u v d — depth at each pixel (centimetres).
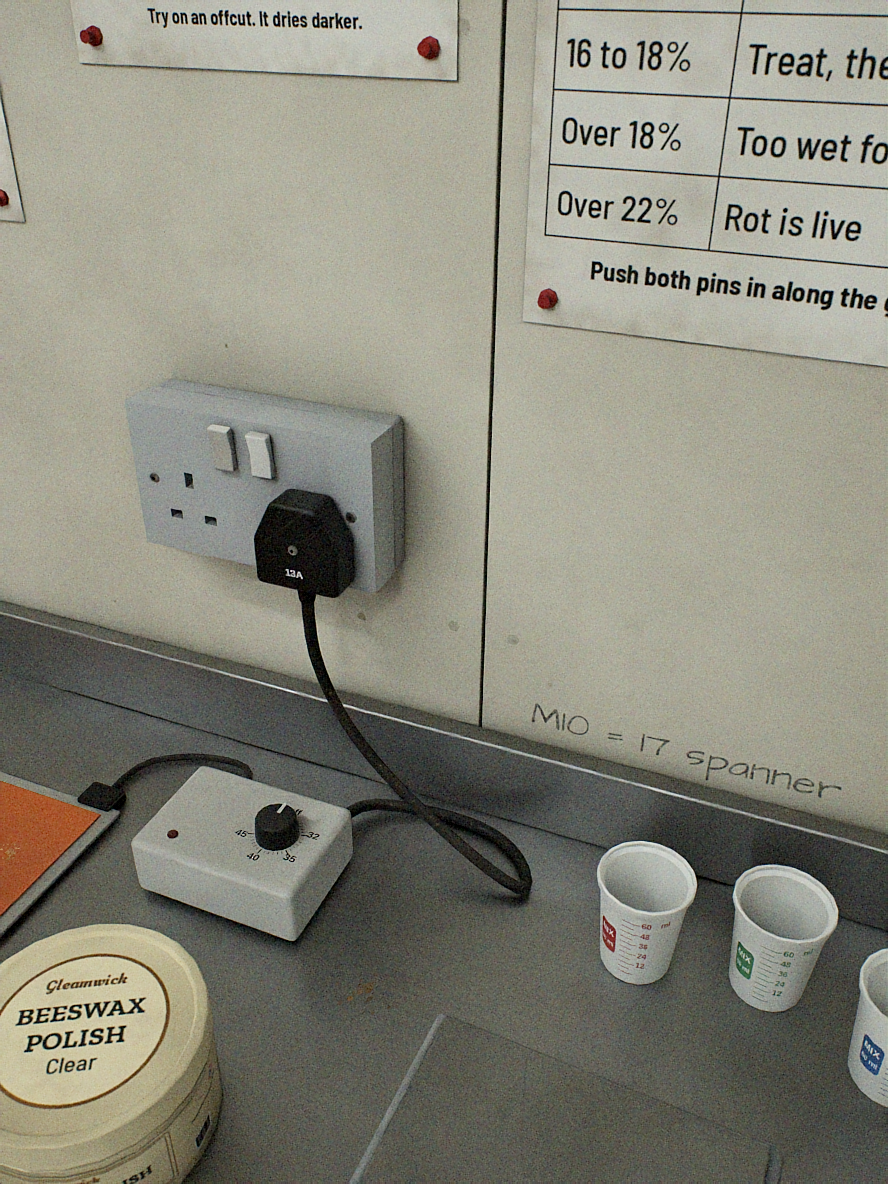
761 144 40.8
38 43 51.2
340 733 64.2
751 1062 48.6
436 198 47.1
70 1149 38.7
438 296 49.4
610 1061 48.5
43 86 52.2
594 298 46.4
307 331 53.1
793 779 54.8
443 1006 51.0
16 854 58.6
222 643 66.8
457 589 57.3
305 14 45.3
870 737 51.8
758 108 40.3
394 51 44.6
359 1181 41.5
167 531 58.3
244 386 56.3
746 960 49.8
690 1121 43.2
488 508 54.5
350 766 65.3
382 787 64.7
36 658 72.5
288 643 64.4
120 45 49.4
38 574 70.5
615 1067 48.3
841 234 41.3
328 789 64.5
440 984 52.2
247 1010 50.8
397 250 49.1
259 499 54.5
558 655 56.8
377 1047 49.1
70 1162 39.1
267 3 45.7
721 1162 41.7
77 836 59.8
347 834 57.4
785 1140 45.3
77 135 52.8
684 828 57.2
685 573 51.4
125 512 64.5
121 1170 40.5
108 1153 39.4
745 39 39.3
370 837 60.9
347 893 57.2
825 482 46.5
